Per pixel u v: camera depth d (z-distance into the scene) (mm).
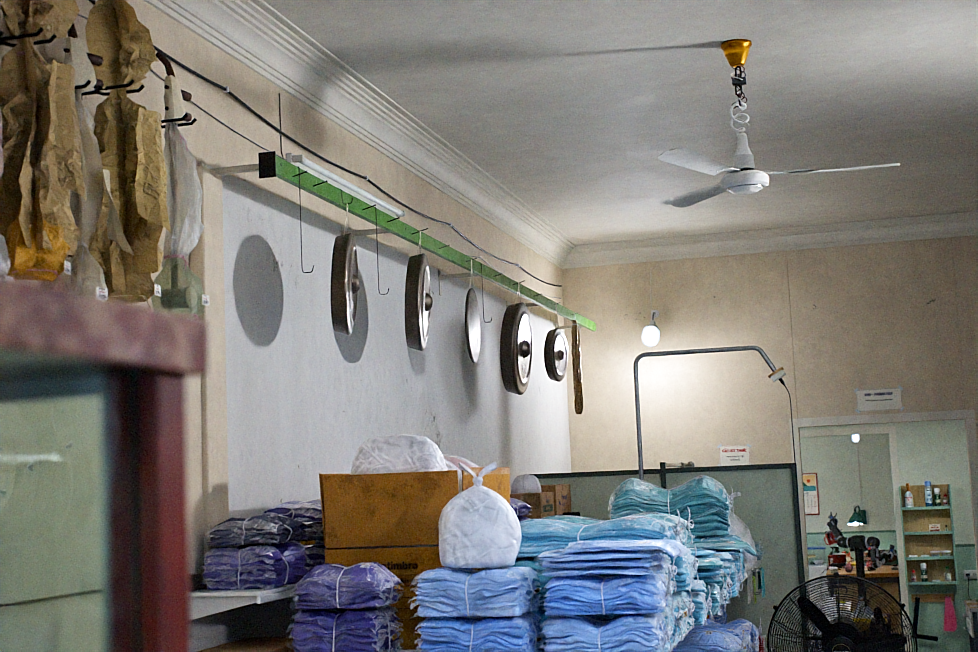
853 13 5156
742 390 9781
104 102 3818
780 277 9789
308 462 5330
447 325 7269
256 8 4807
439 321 7135
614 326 10068
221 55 4833
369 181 6195
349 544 4478
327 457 5521
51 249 3361
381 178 6404
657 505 6308
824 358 9655
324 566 4221
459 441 7333
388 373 6306
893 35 5441
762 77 5948
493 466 4113
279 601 4884
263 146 5127
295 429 5231
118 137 3826
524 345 7426
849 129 6931
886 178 8156
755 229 9699
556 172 7627
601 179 7855
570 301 10172
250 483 4816
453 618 4020
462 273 7149
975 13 5215
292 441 5195
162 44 4415
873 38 5469
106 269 3759
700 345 9890
